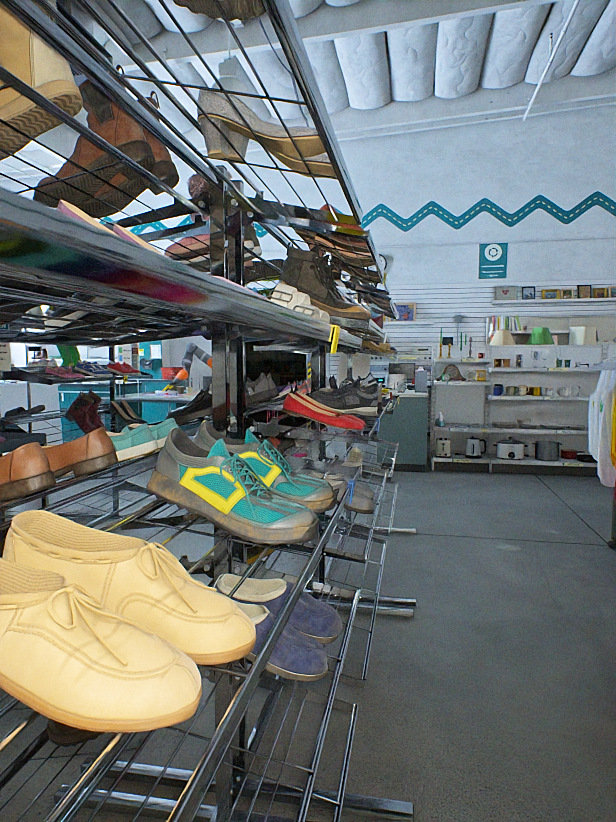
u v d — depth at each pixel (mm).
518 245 8728
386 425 6205
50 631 396
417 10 5845
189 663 428
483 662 2299
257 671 466
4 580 466
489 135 8676
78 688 383
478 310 8896
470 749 1792
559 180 8549
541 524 4235
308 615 1118
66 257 207
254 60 6878
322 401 1895
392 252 9083
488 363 6368
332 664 2276
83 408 3478
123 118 1155
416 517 4405
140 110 960
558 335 8670
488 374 6488
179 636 475
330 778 1665
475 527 4148
